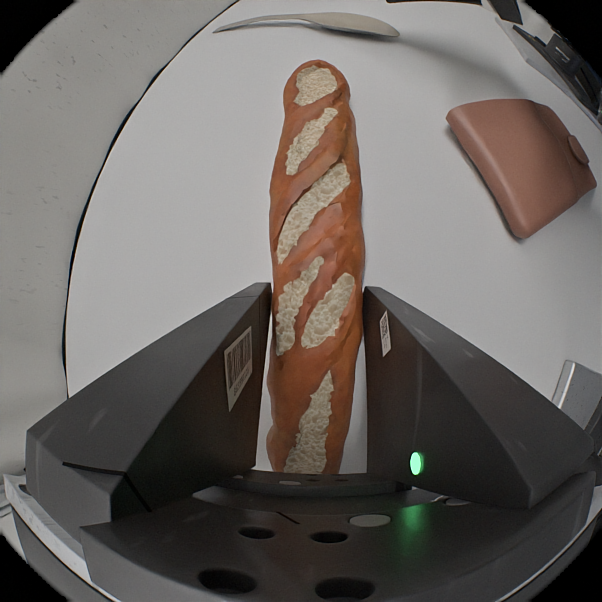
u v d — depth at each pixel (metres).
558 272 0.091
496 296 0.101
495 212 0.100
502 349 0.100
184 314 0.128
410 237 0.109
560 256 0.090
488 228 0.101
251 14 0.122
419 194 0.107
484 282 0.102
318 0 0.110
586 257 0.083
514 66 0.078
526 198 0.080
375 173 0.111
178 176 0.129
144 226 0.133
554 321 0.092
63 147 0.094
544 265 0.093
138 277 0.134
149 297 0.132
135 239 0.134
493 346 0.101
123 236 0.136
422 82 0.102
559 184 0.072
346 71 0.110
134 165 0.136
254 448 0.073
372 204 0.111
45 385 0.128
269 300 0.101
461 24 0.082
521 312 0.098
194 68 0.130
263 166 0.120
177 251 0.128
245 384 0.064
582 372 0.075
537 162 0.074
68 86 0.061
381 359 0.073
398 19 0.098
